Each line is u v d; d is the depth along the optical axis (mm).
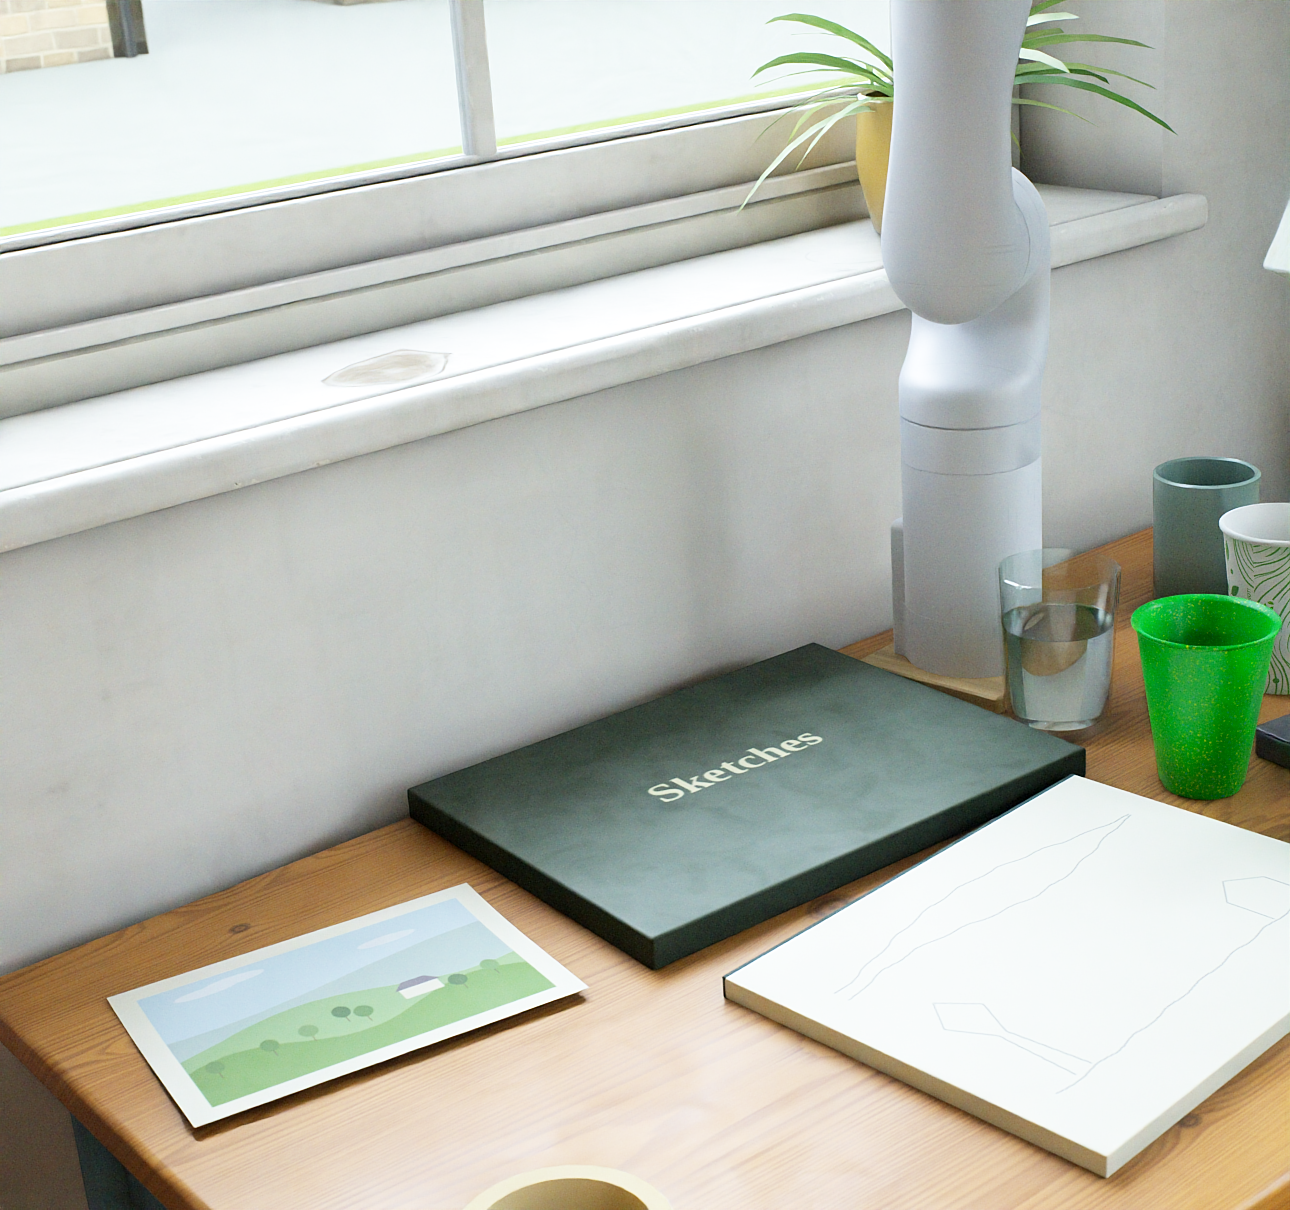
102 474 1115
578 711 1392
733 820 1195
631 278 1492
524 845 1184
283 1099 996
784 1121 950
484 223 1447
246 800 1245
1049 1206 878
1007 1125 928
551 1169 889
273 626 1229
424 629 1298
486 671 1336
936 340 1361
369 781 1298
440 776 1332
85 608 1151
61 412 1245
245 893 1197
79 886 1188
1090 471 1673
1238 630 1231
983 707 1356
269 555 1216
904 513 1383
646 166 1524
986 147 1247
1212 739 1196
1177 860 1128
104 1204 1131
